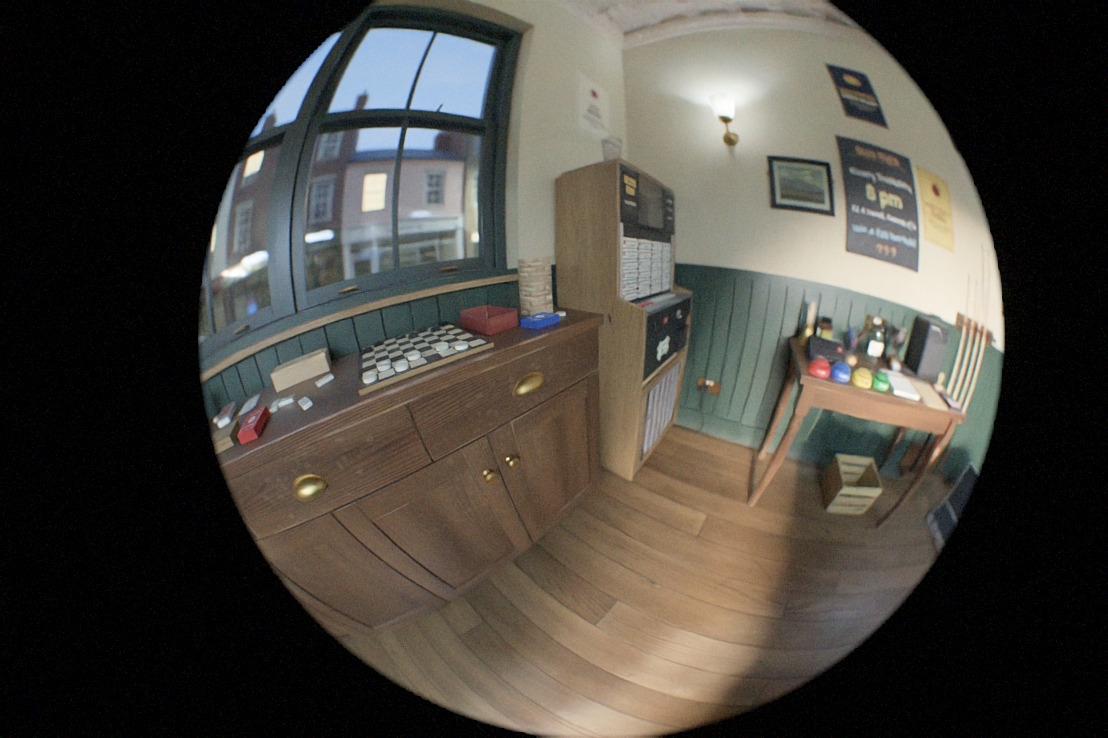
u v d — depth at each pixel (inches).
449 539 16.35
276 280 8.78
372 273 20.32
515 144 28.66
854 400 20.62
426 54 12.26
